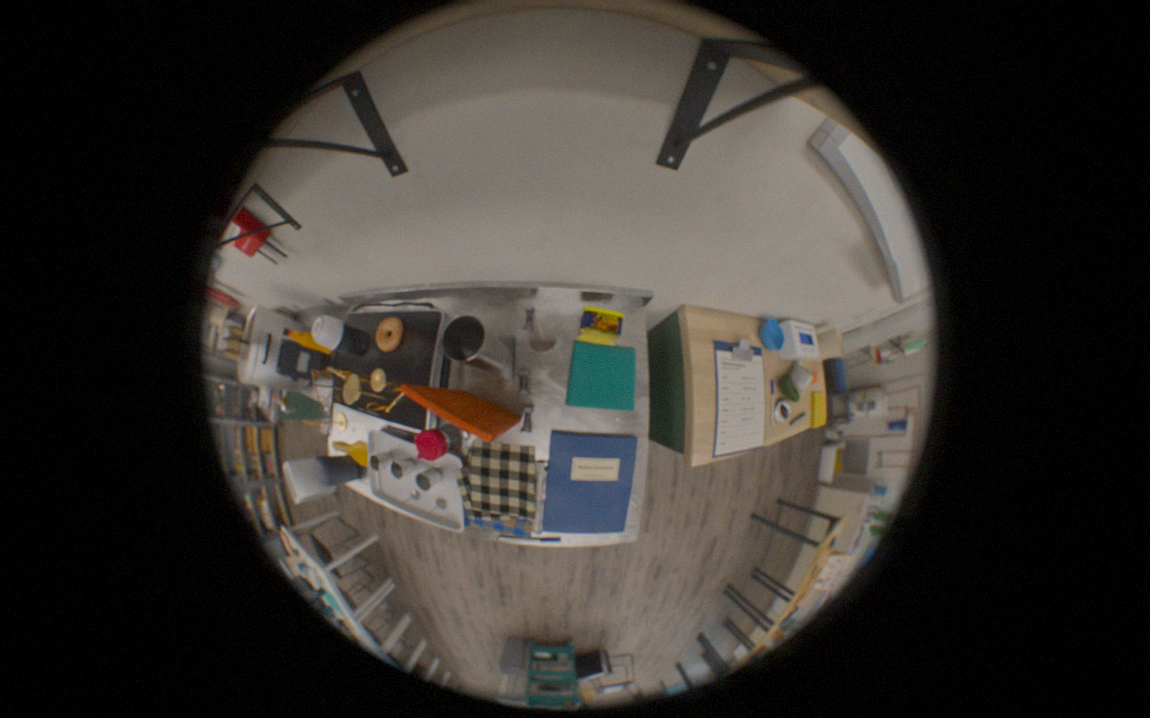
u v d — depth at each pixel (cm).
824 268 20.1
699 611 67.1
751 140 8.5
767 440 39.1
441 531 94.6
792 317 44.6
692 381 42.9
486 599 75.9
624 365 43.7
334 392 32.9
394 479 33.2
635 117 10.6
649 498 112.6
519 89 8.1
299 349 31.2
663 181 17.5
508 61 5.1
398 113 6.7
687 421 42.7
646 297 43.6
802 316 42.2
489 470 35.8
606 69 6.1
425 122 9.0
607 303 48.0
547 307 47.4
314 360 38.2
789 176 9.7
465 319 30.1
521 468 36.8
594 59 5.3
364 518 83.6
